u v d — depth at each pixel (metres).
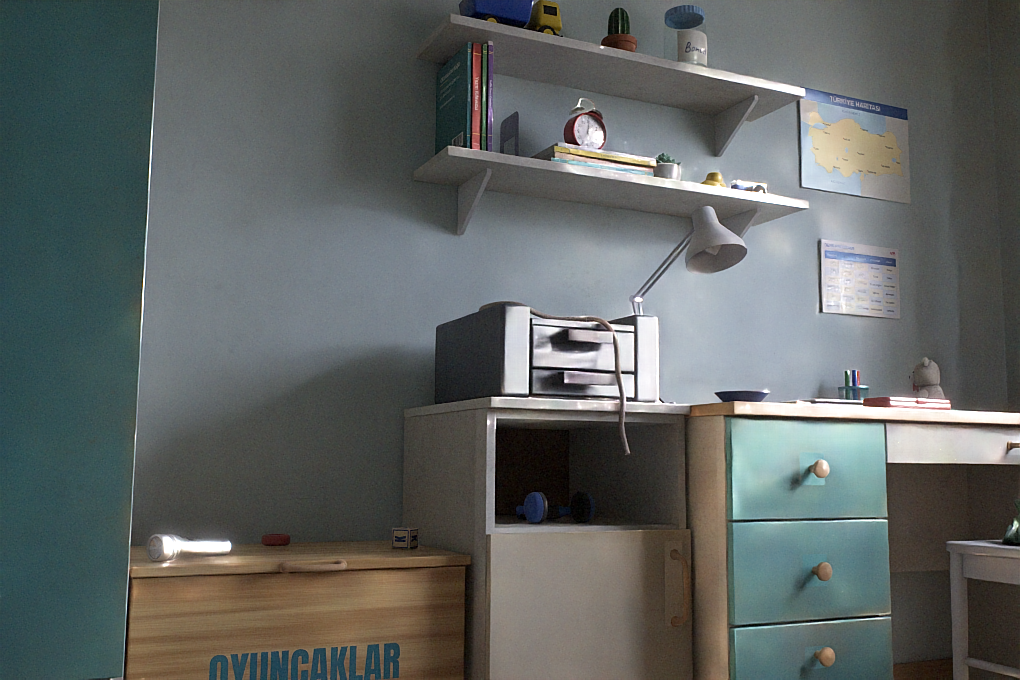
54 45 1.503
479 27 2.220
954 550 2.196
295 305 2.199
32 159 1.472
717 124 2.740
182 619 1.627
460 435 1.955
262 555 1.800
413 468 2.186
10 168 1.458
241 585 1.672
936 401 2.171
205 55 2.175
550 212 2.500
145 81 1.553
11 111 1.467
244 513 2.105
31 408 1.436
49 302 1.461
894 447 2.086
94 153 1.510
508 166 2.232
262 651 1.675
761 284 2.760
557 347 1.950
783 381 2.756
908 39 3.113
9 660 1.390
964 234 3.124
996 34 3.245
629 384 2.011
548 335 1.945
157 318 2.073
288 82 2.248
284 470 2.150
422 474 2.133
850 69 2.993
